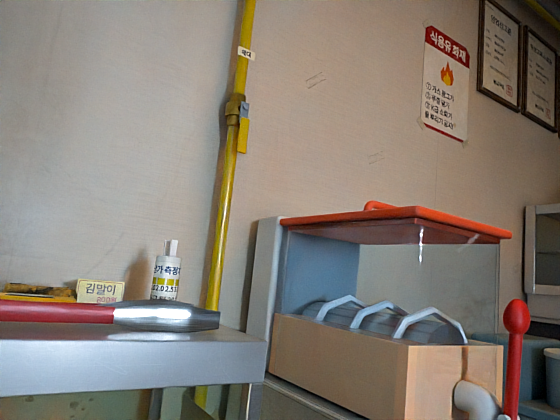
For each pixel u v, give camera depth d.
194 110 0.739
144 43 0.697
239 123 0.730
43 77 0.610
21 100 0.593
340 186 0.921
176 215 0.708
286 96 0.854
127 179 0.667
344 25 0.961
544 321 1.240
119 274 0.651
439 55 1.156
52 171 0.609
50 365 0.308
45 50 0.614
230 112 0.726
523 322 0.441
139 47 0.692
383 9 1.040
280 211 0.827
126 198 0.664
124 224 0.660
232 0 0.798
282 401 0.580
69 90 0.628
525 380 0.959
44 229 0.598
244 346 0.398
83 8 0.647
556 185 1.502
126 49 0.680
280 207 0.828
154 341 0.352
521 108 1.394
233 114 0.726
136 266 0.666
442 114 1.146
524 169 1.381
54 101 0.616
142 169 0.681
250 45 0.765
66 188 0.617
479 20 1.280
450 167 1.152
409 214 0.474
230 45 0.789
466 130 1.206
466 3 1.252
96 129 0.646
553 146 1.510
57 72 0.621
